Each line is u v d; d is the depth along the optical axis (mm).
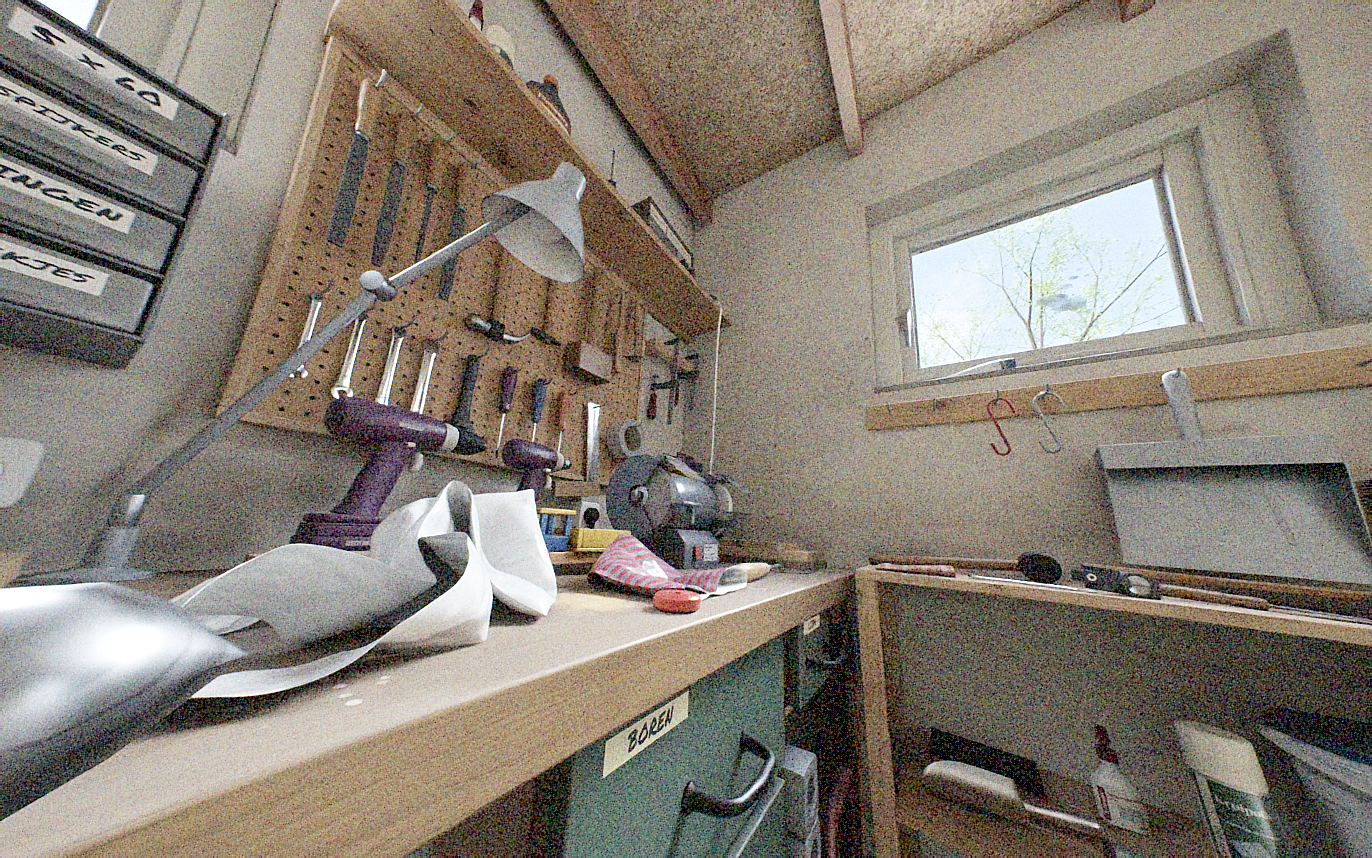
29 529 431
